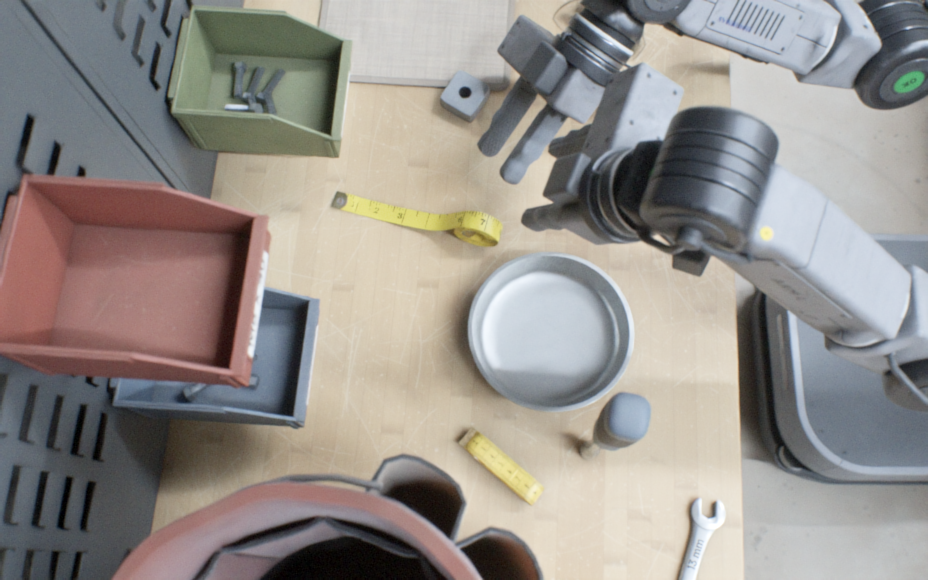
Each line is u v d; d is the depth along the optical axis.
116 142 0.660
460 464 0.798
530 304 0.833
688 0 0.741
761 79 1.991
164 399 0.739
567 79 0.760
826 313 0.618
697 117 0.520
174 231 0.583
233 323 0.563
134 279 0.573
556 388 0.806
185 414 0.701
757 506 1.698
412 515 0.456
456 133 0.905
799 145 1.938
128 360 0.483
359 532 0.523
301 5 0.956
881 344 0.637
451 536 0.563
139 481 0.748
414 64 0.926
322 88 0.831
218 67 0.839
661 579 0.765
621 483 0.791
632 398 0.587
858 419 1.491
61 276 0.569
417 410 0.814
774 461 1.724
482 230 0.822
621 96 0.639
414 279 0.855
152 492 0.779
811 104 1.969
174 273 0.574
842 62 0.843
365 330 0.839
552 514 0.784
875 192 1.900
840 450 1.475
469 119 0.899
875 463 1.467
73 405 0.618
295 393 0.739
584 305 0.831
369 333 0.838
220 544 0.514
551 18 0.946
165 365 0.499
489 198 0.881
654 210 0.525
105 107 0.646
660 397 0.815
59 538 0.607
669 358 0.827
